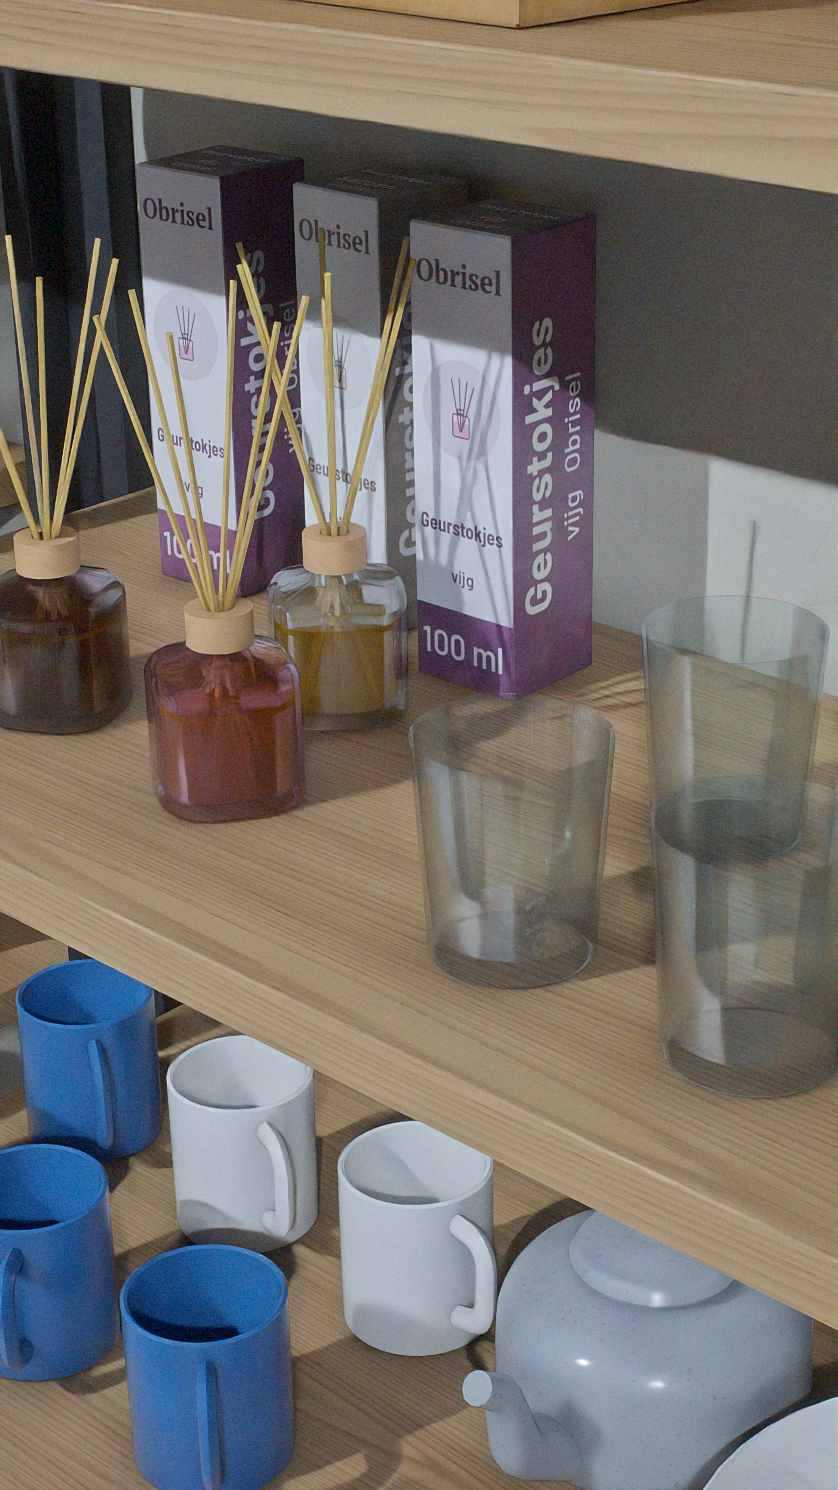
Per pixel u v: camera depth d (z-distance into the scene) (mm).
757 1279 805
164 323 1287
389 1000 931
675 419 1204
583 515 1187
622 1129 848
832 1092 867
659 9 787
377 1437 1244
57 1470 1225
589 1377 1142
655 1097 866
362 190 1190
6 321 1551
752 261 1142
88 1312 1282
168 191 1253
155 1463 1202
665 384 1201
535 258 1109
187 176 1240
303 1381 1285
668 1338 1145
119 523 1435
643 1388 1134
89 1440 1245
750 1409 1146
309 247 1216
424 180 1209
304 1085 1369
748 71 674
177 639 1268
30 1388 1283
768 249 1134
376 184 1202
